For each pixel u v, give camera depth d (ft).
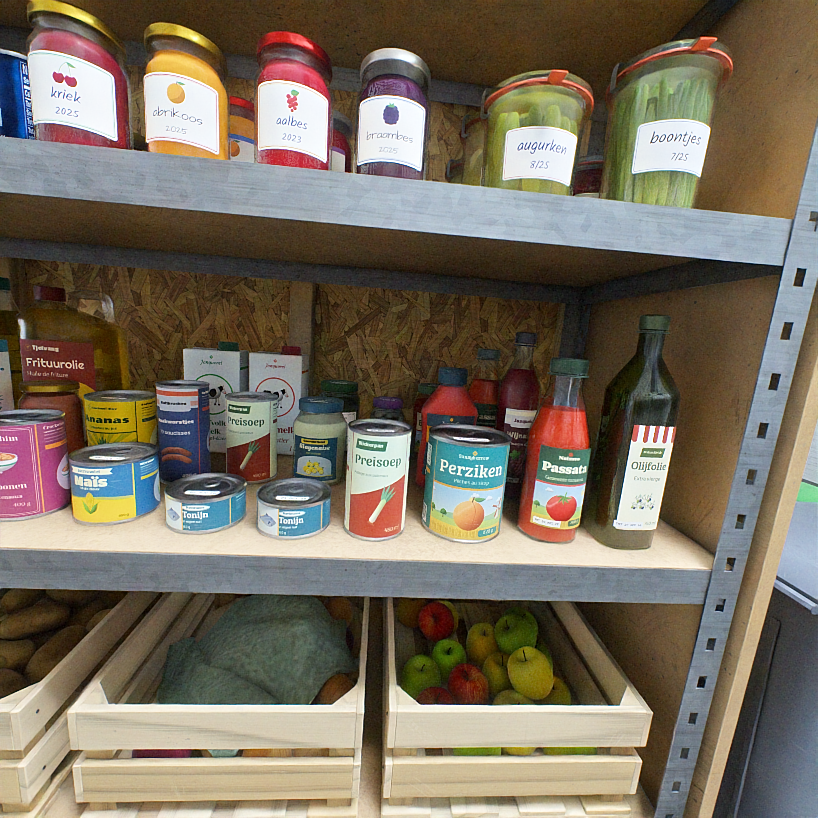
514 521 1.668
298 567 1.294
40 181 1.042
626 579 1.382
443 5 1.821
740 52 1.590
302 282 2.532
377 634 2.636
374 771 1.807
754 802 1.634
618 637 2.136
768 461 1.325
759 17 1.514
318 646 2.042
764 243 1.194
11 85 1.304
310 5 1.876
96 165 1.043
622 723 1.594
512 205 1.128
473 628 2.406
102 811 1.544
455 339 2.787
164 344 2.668
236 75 2.274
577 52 2.048
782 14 1.423
